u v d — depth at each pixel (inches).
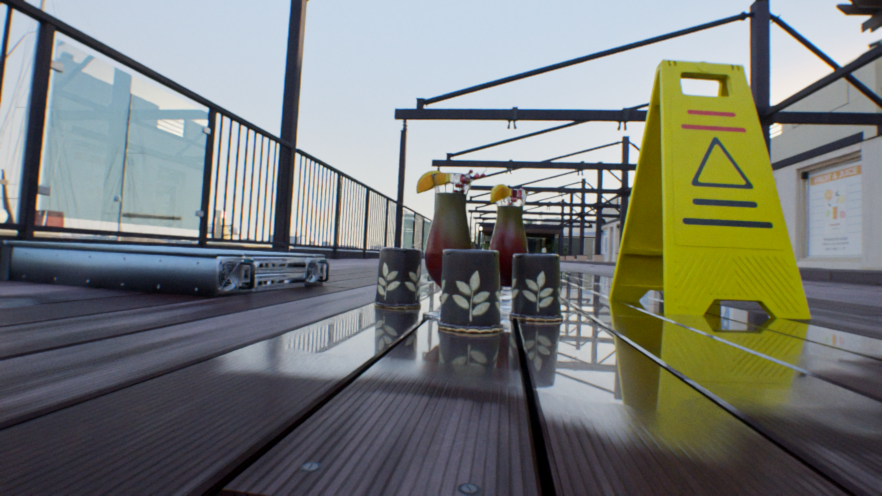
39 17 69.28
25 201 69.20
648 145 44.29
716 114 40.40
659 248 46.22
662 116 40.43
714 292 35.77
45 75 70.92
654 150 44.39
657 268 46.61
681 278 35.94
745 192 38.31
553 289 28.56
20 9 66.69
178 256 33.64
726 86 42.90
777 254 36.87
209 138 113.01
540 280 28.33
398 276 31.62
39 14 69.12
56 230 74.19
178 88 100.40
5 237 66.63
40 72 70.26
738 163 39.08
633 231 45.85
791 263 36.69
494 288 23.54
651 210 45.48
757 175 38.82
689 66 41.82
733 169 38.89
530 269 28.53
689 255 36.57
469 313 22.91
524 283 28.69
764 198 38.22
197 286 33.15
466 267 23.10
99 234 82.42
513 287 29.61
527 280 28.56
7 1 64.32
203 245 111.71
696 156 39.12
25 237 69.01
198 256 33.23
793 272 36.47
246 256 36.34
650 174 44.82
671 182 38.36
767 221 37.63
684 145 39.38
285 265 42.11
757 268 36.40
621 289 46.48
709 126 40.02
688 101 40.68
